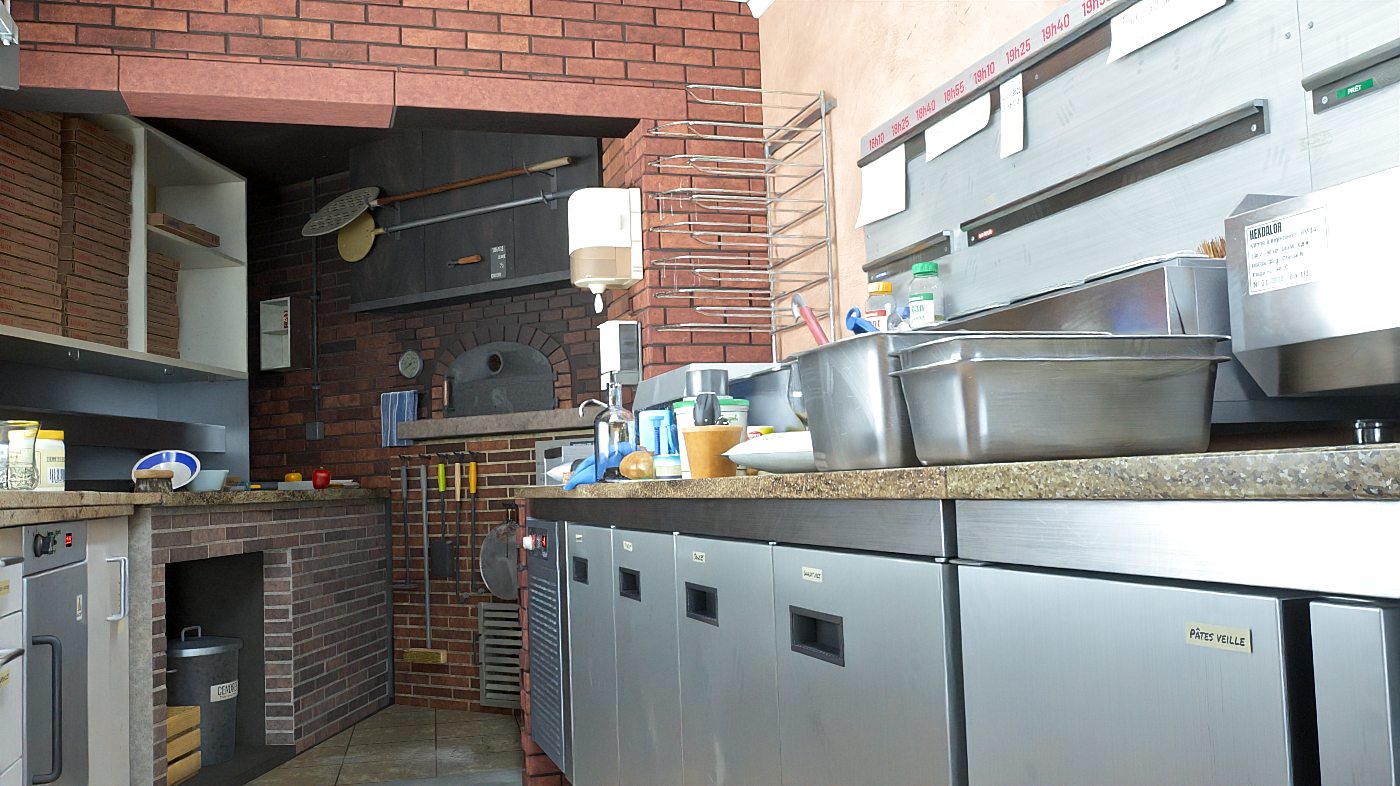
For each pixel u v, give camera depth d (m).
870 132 3.154
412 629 5.066
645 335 3.778
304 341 5.441
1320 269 1.237
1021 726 1.046
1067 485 0.935
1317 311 1.242
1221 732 0.813
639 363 3.803
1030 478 0.984
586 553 2.728
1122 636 0.913
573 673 2.885
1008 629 1.064
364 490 4.851
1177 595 0.854
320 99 3.504
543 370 4.719
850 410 1.420
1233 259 1.356
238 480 4.647
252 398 5.684
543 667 3.268
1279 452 0.728
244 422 5.080
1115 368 1.203
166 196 5.165
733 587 1.767
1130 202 2.152
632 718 2.347
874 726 1.324
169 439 4.626
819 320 3.492
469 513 4.918
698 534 2.043
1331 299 1.224
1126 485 0.867
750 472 2.307
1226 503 0.812
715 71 3.880
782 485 1.508
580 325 4.653
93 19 3.347
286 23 3.502
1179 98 2.026
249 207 5.758
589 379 4.627
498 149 4.604
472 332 4.951
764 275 3.873
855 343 1.390
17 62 2.794
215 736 3.898
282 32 3.497
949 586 1.184
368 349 5.287
